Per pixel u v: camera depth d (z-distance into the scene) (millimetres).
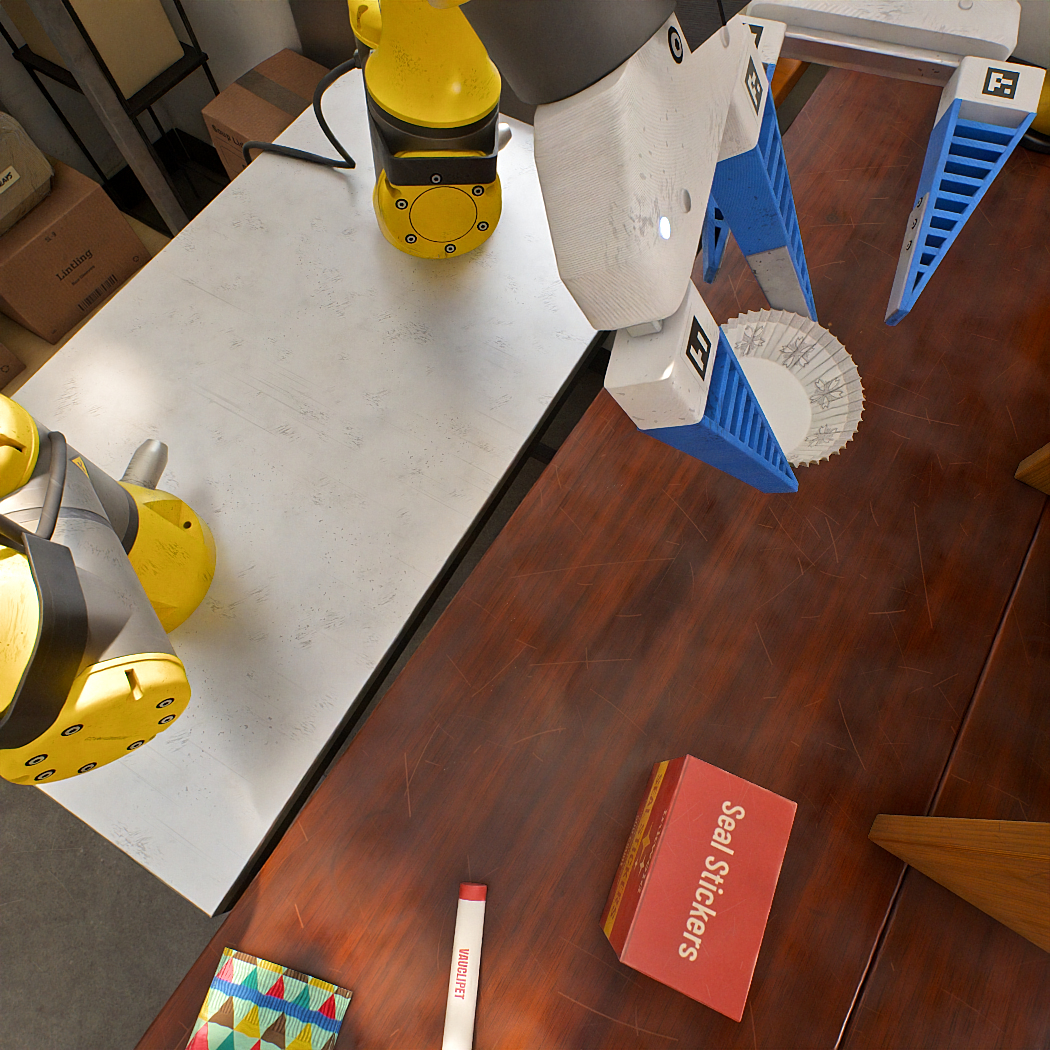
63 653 302
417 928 414
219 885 451
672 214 167
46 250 1293
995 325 591
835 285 609
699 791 352
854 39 308
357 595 529
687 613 491
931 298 603
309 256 664
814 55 318
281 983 401
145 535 470
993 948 410
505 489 603
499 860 429
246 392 602
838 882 424
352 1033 394
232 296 645
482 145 457
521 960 408
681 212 171
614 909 385
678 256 170
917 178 661
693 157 177
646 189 157
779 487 270
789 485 265
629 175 155
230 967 405
